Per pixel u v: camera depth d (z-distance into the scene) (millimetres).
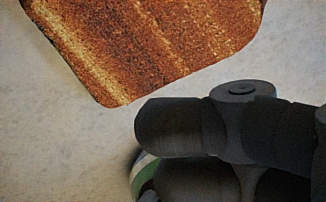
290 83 440
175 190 165
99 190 471
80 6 330
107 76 371
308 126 136
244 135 147
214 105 152
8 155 418
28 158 425
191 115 152
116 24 345
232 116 150
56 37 342
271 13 388
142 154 442
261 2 364
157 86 388
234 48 382
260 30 396
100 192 473
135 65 371
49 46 362
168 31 359
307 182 153
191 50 374
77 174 451
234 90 154
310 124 136
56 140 420
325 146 125
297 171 141
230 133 151
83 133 422
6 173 431
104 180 464
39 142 417
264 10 384
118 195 482
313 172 123
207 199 165
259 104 146
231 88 155
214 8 355
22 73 371
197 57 379
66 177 450
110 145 438
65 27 337
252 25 372
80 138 424
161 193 168
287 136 138
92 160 444
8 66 364
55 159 433
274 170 159
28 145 416
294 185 154
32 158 426
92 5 332
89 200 477
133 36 355
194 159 167
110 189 474
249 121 146
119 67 368
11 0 333
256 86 156
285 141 139
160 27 354
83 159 441
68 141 423
